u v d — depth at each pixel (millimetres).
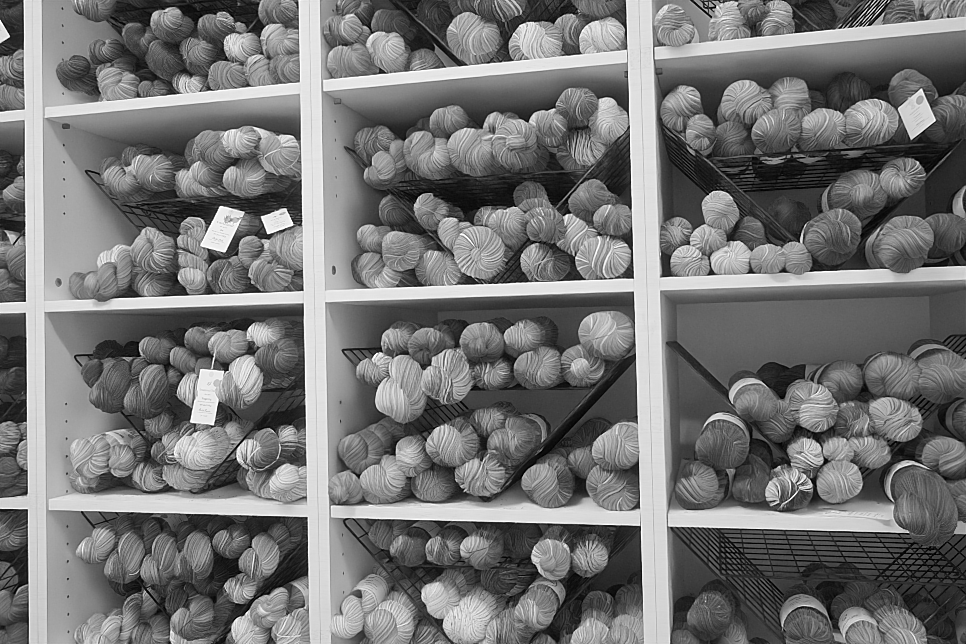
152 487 1635
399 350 1501
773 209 1456
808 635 1326
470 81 1478
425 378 1412
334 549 1509
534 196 1491
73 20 1731
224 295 1546
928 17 1326
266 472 1557
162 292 1657
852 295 1729
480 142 1466
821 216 1335
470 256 1467
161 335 1634
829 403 1354
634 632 1387
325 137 1522
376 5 1778
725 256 1350
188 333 1569
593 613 1478
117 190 1663
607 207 1390
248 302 1535
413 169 1512
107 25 1829
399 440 1603
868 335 1885
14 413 1828
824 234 1298
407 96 1559
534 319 1562
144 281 1643
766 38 1345
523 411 2057
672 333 1749
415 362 1464
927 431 1462
